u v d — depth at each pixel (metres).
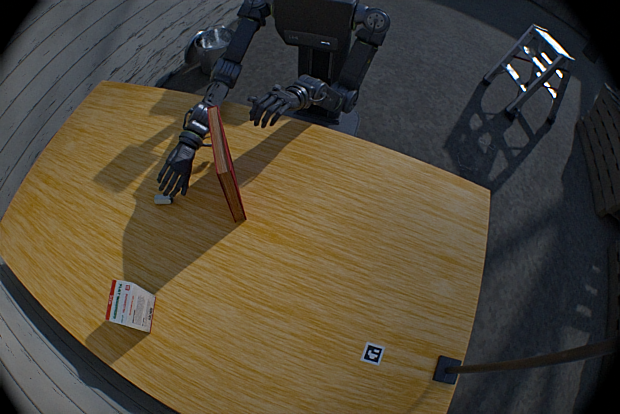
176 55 2.032
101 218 0.742
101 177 0.803
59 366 0.541
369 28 0.842
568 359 0.233
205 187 0.787
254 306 0.656
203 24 2.124
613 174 1.440
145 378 0.567
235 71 0.904
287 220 0.749
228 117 0.900
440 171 0.826
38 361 0.469
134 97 0.963
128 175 0.805
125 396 0.671
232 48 0.893
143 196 0.774
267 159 0.828
